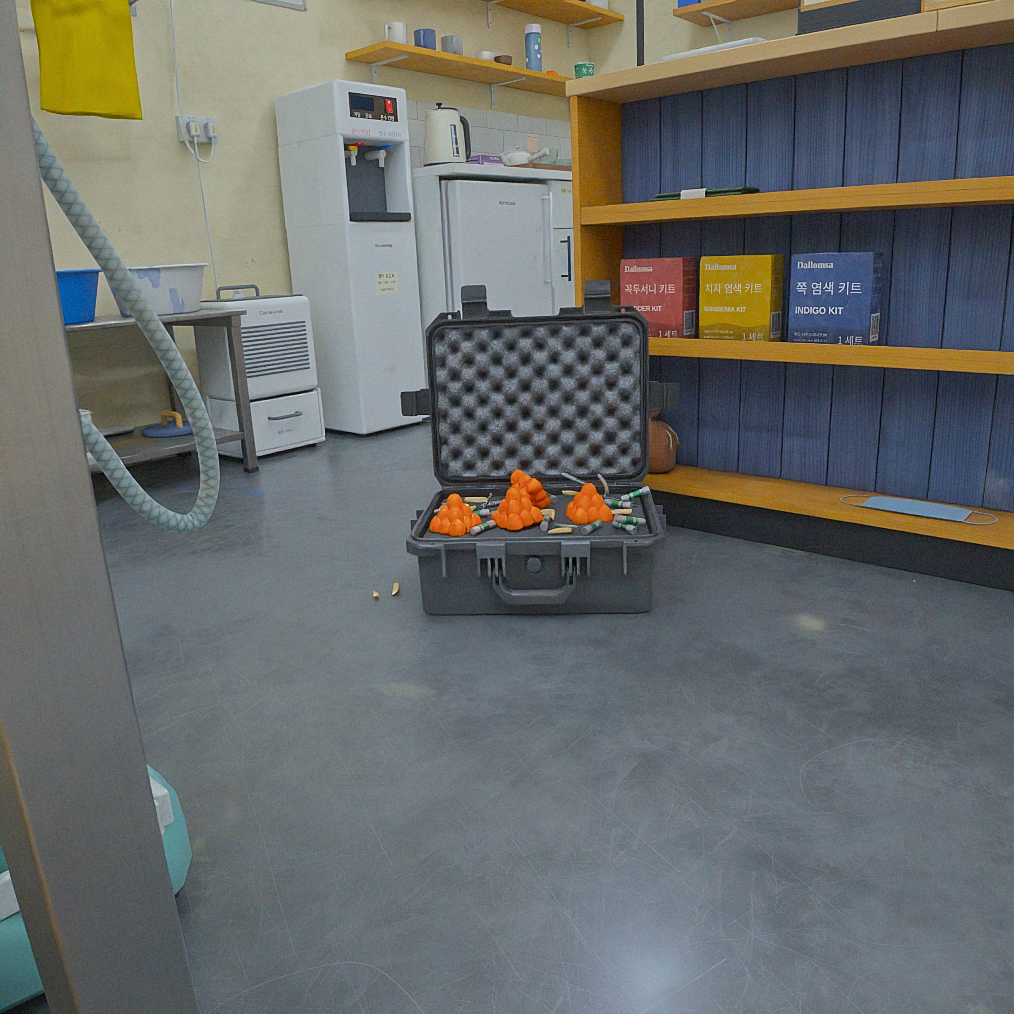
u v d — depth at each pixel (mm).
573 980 665
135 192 2462
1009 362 1264
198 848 840
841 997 632
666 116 1697
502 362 1576
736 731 1007
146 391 2589
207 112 2587
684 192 1590
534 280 3103
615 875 780
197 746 1026
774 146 1569
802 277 1496
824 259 1463
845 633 1246
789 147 1551
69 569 362
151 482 2363
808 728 1004
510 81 3408
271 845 841
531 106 3690
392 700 1118
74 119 2297
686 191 1590
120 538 1865
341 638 1312
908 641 1210
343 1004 650
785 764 936
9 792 366
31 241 329
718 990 647
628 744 992
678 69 1492
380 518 1925
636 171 1773
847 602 1355
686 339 1625
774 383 1686
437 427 1600
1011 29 1198
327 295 2762
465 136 3067
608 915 731
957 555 1405
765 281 1544
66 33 1999
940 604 1328
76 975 391
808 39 1333
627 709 1069
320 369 2882
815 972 657
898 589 1395
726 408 1770
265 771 969
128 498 922
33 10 1931
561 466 1606
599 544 1306
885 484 1586
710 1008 631
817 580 1451
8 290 326
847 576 1461
